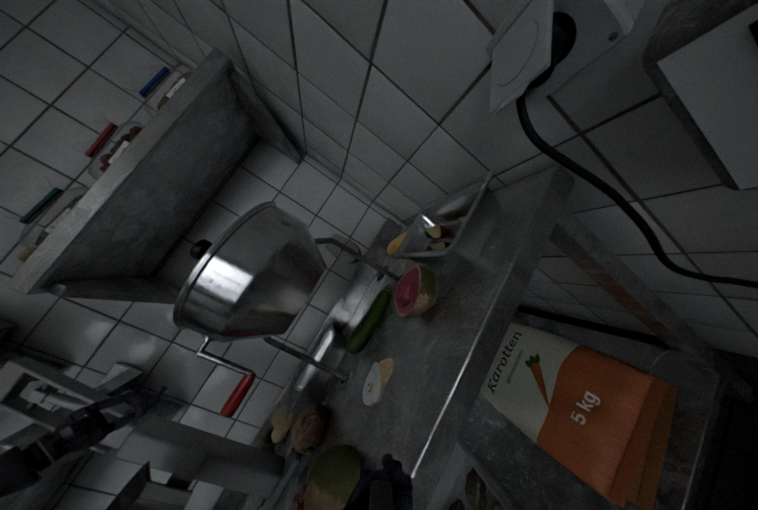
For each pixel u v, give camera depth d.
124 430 0.463
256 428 0.782
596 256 0.384
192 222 0.717
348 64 0.391
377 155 0.595
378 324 0.584
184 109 0.473
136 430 0.461
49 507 0.626
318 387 0.652
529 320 0.991
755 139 0.154
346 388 0.536
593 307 0.720
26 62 0.613
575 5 0.171
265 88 0.595
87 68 0.652
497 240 0.351
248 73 0.574
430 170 0.533
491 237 0.369
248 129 0.704
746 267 0.340
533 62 0.170
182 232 0.703
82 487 0.647
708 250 0.348
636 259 0.442
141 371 0.677
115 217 0.472
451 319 0.342
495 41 0.209
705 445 0.495
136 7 0.572
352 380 0.532
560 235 0.374
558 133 0.311
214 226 0.745
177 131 0.487
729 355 0.563
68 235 0.419
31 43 0.616
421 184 0.607
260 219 0.328
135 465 0.683
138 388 0.686
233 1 0.400
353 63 0.384
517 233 0.321
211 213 0.742
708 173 0.264
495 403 0.758
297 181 0.823
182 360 0.718
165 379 0.705
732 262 0.344
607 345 0.718
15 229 0.607
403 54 0.327
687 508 0.473
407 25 0.291
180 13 0.507
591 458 0.511
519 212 0.342
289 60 0.456
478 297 0.317
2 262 0.600
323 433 0.504
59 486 0.619
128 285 0.562
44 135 0.623
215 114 0.553
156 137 0.459
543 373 0.667
